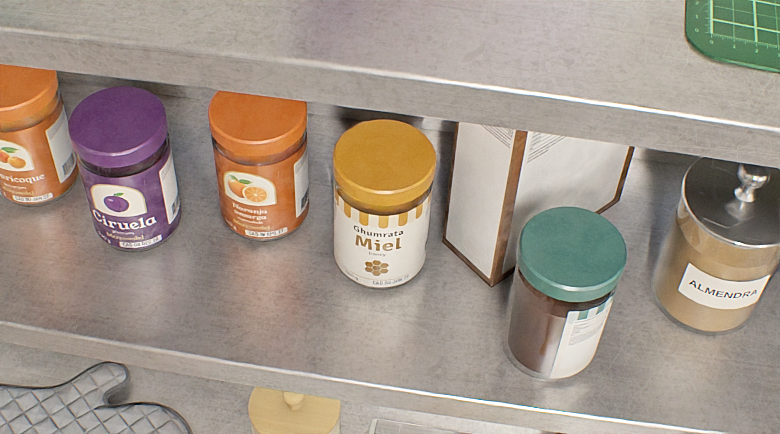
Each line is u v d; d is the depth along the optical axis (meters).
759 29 0.588
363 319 0.834
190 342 0.816
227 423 1.309
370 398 0.810
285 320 0.831
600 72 0.563
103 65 0.587
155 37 0.572
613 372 0.808
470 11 0.592
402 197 0.765
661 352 0.820
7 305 0.832
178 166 0.931
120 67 0.586
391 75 0.560
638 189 0.927
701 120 0.546
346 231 0.810
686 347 0.823
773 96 0.557
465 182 0.808
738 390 0.799
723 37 0.582
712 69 0.568
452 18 0.588
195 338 0.818
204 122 0.965
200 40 0.571
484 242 0.830
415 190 0.767
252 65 0.570
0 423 1.265
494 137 0.748
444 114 0.574
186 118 0.968
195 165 0.932
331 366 0.806
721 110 0.548
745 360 0.816
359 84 0.568
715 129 0.549
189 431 1.280
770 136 0.546
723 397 0.795
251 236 0.871
